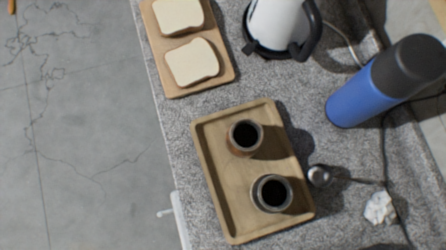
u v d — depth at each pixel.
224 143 0.733
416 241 0.688
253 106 0.741
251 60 0.789
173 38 0.785
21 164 1.603
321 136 0.743
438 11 0.328
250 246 0.685
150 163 1.605
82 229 1.529
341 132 0.745
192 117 0.753
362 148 0.736
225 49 0.779
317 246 0.685
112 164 1.603
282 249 0.684
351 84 0.612
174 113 0.756
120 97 1.688
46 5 1.819
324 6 0.825
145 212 1.548
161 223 1.536
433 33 0.592
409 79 0.468
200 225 0.695
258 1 0.677
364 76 0.559
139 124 1.653
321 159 0.730
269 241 0.688
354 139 0.741
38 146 1.625
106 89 1.698
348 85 0.627
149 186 1.578
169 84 0.756
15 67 1.728
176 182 0.717
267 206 0.614
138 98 1.687
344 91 0.642
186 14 0.772
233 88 0.771
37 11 1.809
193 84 0.756
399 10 0.660
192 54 0.761
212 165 0.721
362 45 0.784
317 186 0.706
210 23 0.795
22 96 1.688
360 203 0.707
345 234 0.691
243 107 0.737
